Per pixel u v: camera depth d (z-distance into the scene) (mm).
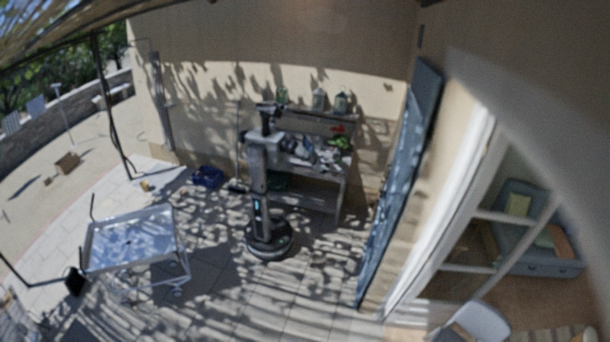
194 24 2516
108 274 2145
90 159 3986
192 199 3322
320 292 2342
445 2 950
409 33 2047
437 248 1342
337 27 2209
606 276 113
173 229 1887
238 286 2328
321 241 2890
